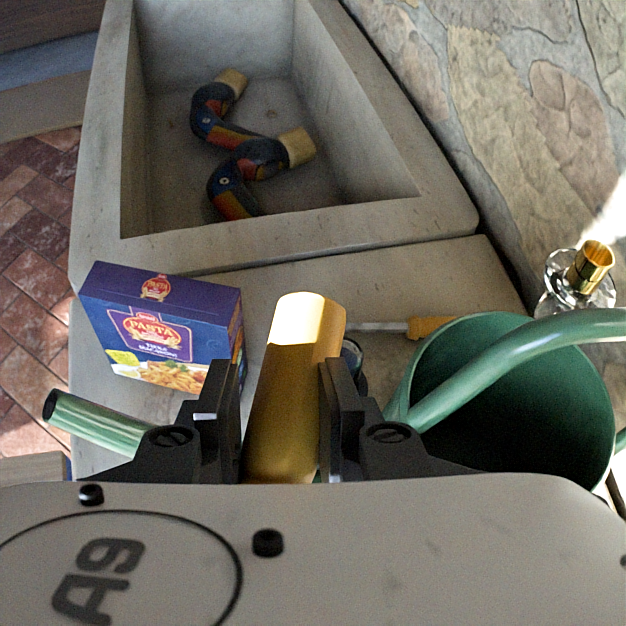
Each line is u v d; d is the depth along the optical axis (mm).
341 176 1029
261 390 149
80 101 2156
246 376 519
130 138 825
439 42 708
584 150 460
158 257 591
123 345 456
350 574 51
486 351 238
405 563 53
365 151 862
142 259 588
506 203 625
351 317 566
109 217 624
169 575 50
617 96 394
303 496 71
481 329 347
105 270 420
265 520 63
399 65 849
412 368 303
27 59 2445
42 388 1382
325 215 643
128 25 939
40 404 1353
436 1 669
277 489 74
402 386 300
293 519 64
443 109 738
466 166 706
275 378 148
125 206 686
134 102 940
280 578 51
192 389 497
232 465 120
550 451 385
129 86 870
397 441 105
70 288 1588
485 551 55
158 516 63
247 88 1269
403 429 111
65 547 54
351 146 931
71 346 524
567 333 216
